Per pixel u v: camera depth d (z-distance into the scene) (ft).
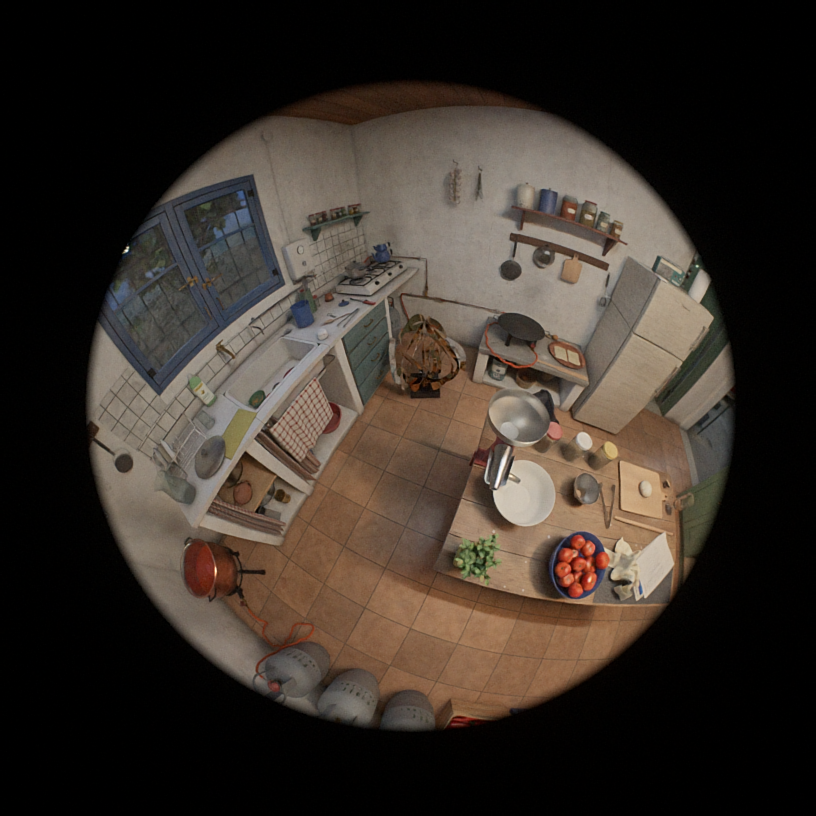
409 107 2.312
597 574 1.599
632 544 1.825
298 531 4.545
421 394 6.758
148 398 2.193
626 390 4.255
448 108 2.262
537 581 1.889
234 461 2.701
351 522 4.731
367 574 3.971
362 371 5.784
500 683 2.055
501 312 6.751
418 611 3.422
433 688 2.168
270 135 1.776
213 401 3.423
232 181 1.978
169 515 2.697
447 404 6.727
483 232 4.974
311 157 3.009
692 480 3.780
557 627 2.689
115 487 1.507
